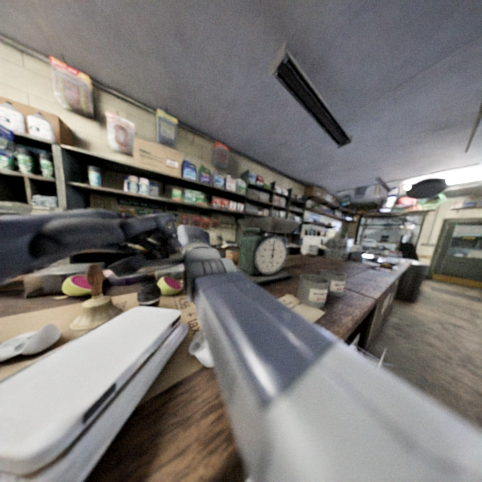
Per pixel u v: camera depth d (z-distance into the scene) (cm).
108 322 21.8
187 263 16.4
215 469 12.2
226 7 74.9
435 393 87.1
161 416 15.1
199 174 157.1
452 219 342.1
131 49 95.7
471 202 314.4
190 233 28.2
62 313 30.5
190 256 20.0
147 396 16.8
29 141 93.8
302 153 202.5
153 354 18.9
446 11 71.3
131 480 11.2
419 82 103.4
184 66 103.6
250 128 160.8
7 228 7.4
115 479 11.2
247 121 151.0
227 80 111.2
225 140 185.3
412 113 128.4
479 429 71.2
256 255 54.3
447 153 180.4
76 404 11.6
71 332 25.5
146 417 15.0
